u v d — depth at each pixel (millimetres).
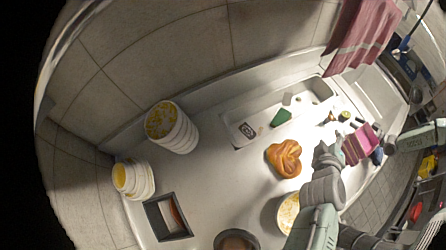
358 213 949
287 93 672
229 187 442
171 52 312
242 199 423
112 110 310
